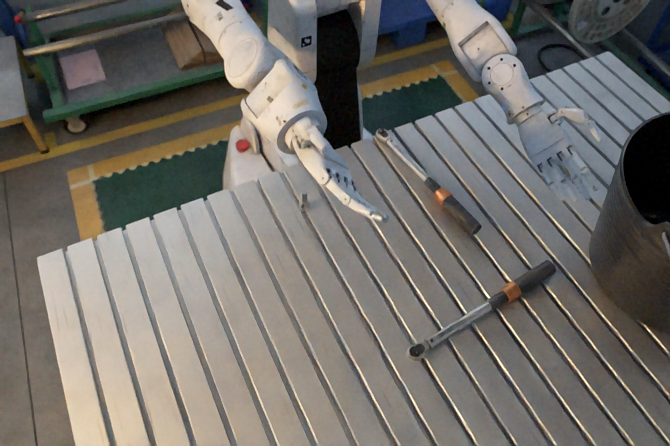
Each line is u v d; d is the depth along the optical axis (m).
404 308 0.919
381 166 1.102
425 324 0.903
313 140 0.647
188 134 2.228
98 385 0.844
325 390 0.837
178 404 0.825
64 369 0.845
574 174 0.995
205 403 0.820
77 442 0.784
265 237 0.996
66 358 0.855
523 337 0.893
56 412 1.577
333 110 1.271
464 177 1.090
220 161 2.141
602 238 0.899
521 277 0.929
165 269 0.952
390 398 0.831
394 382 0.845
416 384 0.844
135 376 0.854
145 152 2.163
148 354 0.862
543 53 2.379
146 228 1.001
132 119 2.270
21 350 1.682
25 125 2.025
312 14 1.048
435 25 2.696
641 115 1.207
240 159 1.648
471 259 0.978
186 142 2.198
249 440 0.791
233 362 0.858
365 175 1.087
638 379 0.856
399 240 0.999
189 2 1.001
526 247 0.996
